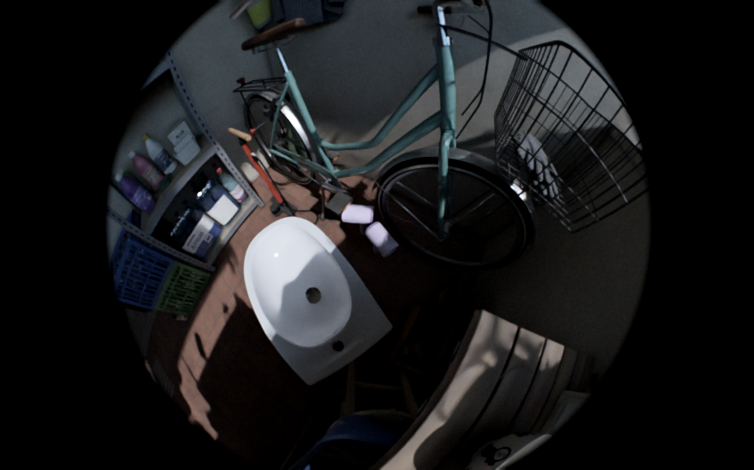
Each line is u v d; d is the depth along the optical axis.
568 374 0.069
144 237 0.242
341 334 0.391
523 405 0.067
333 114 0.825
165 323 0.431
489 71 0.321
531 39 0.146
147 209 0.256
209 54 0.260
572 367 0.072
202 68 0.286
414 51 0.386
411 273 0.870
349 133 0.897
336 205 0.610
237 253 0.822
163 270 0.368
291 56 0.551
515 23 0.134
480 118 0.477
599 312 0.117
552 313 0.268
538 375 0.084
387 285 0.832
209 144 0.476
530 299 0.389
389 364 0.638
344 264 0.484
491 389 0.087
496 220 0.808
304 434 0.235
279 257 0.569
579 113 0.200
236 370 0.486
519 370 0.093
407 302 0.796
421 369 0.593
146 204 0.246
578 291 0.211
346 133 0.908
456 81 0.414
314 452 0.094
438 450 0.054
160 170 0.355
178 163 0.424
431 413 0.081
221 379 0.418
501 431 0.053
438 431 0.069
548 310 0.289
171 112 0.275
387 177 0.559
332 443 0.114
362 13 0.298
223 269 0.759
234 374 0.468
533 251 0.490
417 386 0.578
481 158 0.337
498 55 0.258
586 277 0.201
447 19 0.235
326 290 0.560
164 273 0.369
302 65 0.593
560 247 0.347
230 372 0.466
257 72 0.602
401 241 0.954
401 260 0.901
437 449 0.055
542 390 0.070
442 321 0.746
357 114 0.757
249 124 0.738
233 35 0.284
